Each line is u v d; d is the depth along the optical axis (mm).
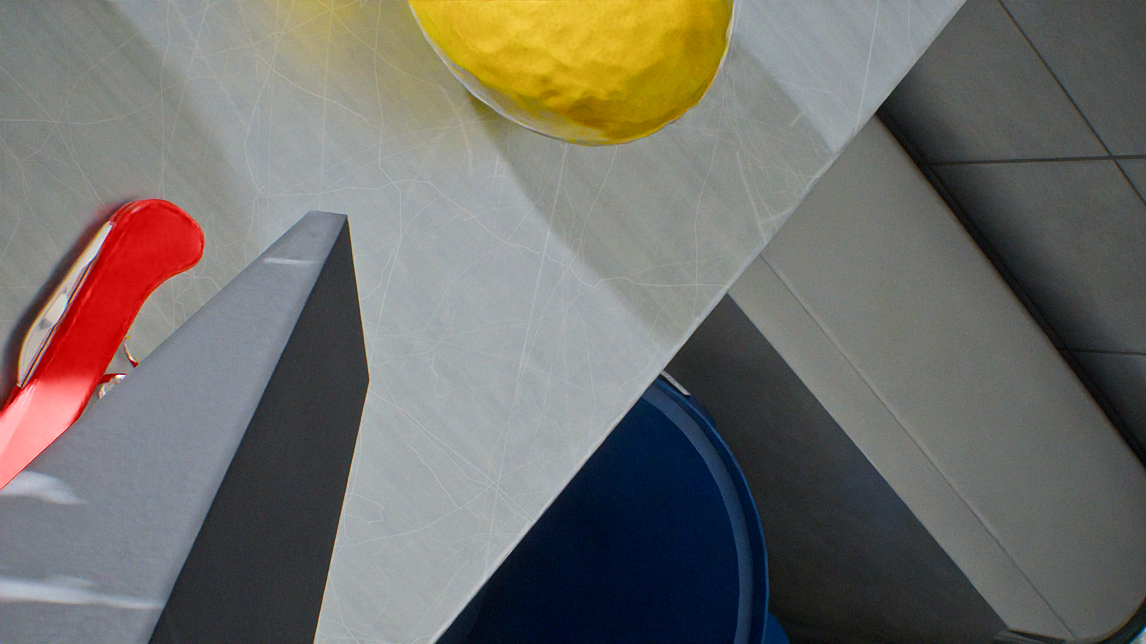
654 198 488
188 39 434
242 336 83
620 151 483
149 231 420
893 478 1234
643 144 486
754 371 1232
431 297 462
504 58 422
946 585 1292
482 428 469
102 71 425
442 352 463
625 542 1324
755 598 1245
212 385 81
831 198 1206
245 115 440
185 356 82
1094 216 1189
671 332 491
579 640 1348
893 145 1226
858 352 1219
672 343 491
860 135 1215
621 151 483
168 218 422
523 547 1409
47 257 421
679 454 1244
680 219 491
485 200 467
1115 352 1286
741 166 498
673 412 1218
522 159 471
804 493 1323
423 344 461
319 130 448
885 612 1389
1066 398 1296
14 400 411
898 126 1252
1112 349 1286
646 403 1215
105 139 426
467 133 465
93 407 80
